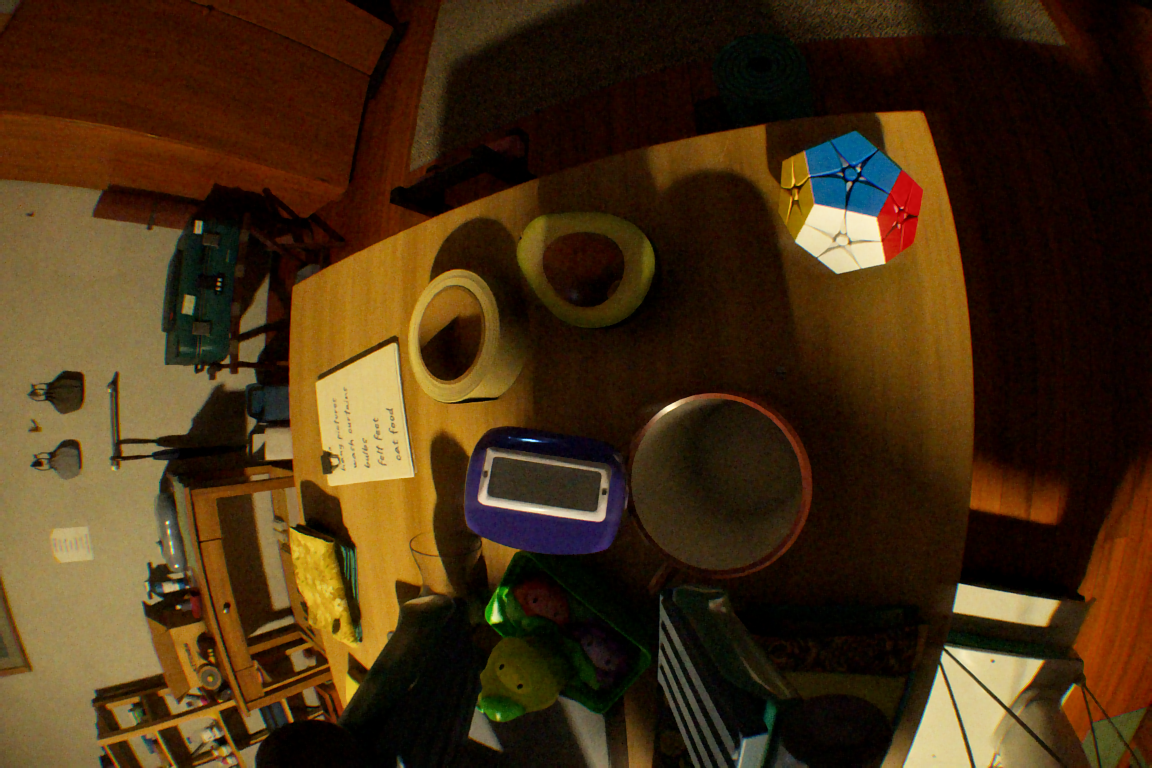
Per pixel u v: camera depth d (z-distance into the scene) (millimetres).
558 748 331
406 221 1527
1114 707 418
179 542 1187
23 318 684
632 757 300
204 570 1123
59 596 742
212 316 1216
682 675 67
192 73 882
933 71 695
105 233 1015
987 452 715
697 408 220
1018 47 549
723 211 265
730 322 266
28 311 705
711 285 271
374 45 1579
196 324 1150
